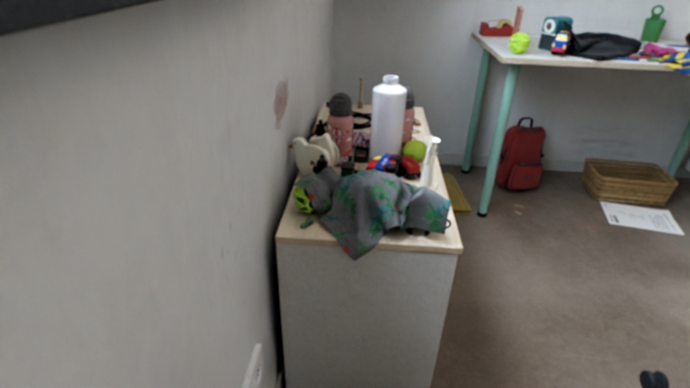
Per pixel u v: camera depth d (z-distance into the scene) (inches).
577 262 65.16
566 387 46.19
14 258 9.52
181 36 17.31
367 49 83.77
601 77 82.42
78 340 11.94
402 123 43.02
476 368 48.28
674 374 47.67
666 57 61.65
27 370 10.08
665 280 61.72
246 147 27.93
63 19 7.86
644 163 85.06
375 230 34.22
